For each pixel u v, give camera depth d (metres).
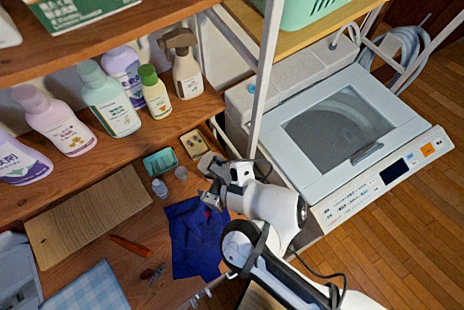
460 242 1.863
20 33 0.481
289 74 1.091
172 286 0.969
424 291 1.742
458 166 2.082
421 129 1.035
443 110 2.287
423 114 2.274
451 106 2.301
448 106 2.302
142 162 1.172
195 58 0.942
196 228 1.031
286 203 0.596
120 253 1.017
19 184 0.728
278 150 1.002
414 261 1.807
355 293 0.524
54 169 0.758
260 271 0.523
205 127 1.245
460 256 1.830
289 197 0.602
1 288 1.310
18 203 0.720
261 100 0.680
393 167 0.980
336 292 0.498
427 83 2.403
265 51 0.542
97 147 0.786
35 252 1.010
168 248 1.022
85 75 0.628
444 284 1.763
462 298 1.741
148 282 0.975
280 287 0.506
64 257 1.003
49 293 0.970
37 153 0.708
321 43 1.158
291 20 0.567
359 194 0.943
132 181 1.118
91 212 1.066
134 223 1.062
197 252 1.000
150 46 0.807
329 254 1.817
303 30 0.601
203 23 0.766
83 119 0.826
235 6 0.634
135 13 0.508
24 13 0.500
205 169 1.156
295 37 0.592
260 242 0.530
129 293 0.962
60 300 0.957
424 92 2.365
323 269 1.779
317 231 0.945
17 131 0.793
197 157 1.167
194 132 1.226
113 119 0.719
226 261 0.554
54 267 1.002
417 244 1.850
